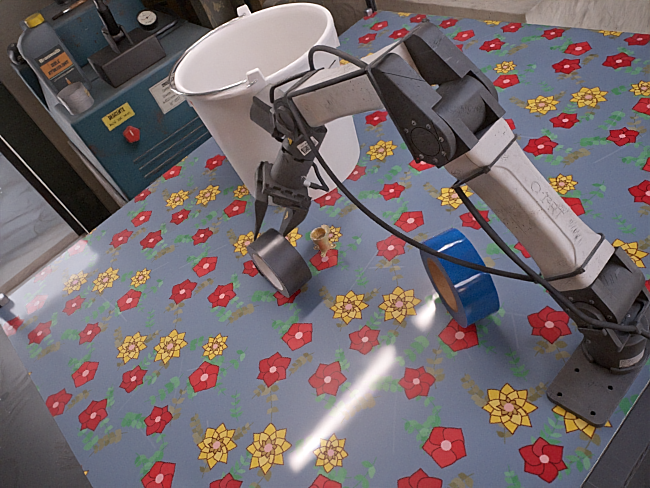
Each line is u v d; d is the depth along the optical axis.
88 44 1.648
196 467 0.728
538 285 0.748
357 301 0.835
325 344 0.798
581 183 0.850
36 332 1.043
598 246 0.555
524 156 0.546
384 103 0.532
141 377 0.873
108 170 1.509
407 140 0.557
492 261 0.803
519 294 0.748
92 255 1.163
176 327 0.926
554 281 0.576
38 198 3.406
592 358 0.634
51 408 0.891
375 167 1.050
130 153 1.524
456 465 0.620
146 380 0.865
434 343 0.739
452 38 1.297
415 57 0.556
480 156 0.526
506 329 0.718
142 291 1.023
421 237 0.883
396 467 0.641
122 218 1.227
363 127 1.160
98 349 0.952
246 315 0.891
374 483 0.636
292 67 0.835
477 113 0.534
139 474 0.750
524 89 1.066
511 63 1.143
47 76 1.420
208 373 0.833
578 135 0.927
